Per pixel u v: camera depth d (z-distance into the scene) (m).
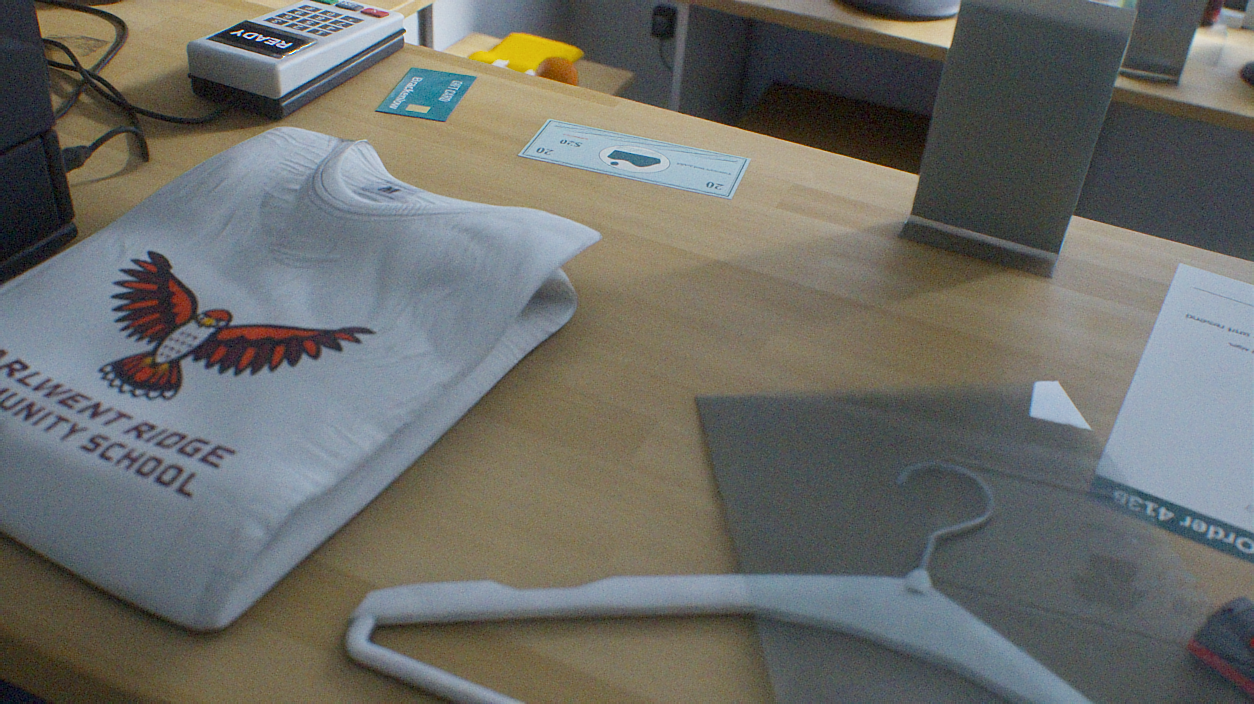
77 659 0.502
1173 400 0.700
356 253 0.685
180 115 0.897
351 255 0.684
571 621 0.536
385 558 0.559
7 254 0.701
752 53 2.664
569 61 2.141
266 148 0.761
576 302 0.719
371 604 0.527
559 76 2.118
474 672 0.510
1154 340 0.749
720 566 0.570
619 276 0.764
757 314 0.741
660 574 0.563
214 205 0.716
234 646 0.512
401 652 0.516
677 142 0.920
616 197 0.845
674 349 0.706
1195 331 0.760
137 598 0.519
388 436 0.584
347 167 0.758
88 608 0.523
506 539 0.574
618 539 0.579
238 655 0.509
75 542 0.532
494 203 0.826
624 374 0.683
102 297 0.652
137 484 0.540
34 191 0.705
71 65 0.937
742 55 2.641
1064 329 0.752
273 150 0.758
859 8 2.177
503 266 0.663
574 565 0.563
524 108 0.948
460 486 0.601
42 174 0.706
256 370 0.609
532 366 0.683
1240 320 0.774
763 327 0.730
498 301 0.650
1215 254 0.841
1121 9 0.726
